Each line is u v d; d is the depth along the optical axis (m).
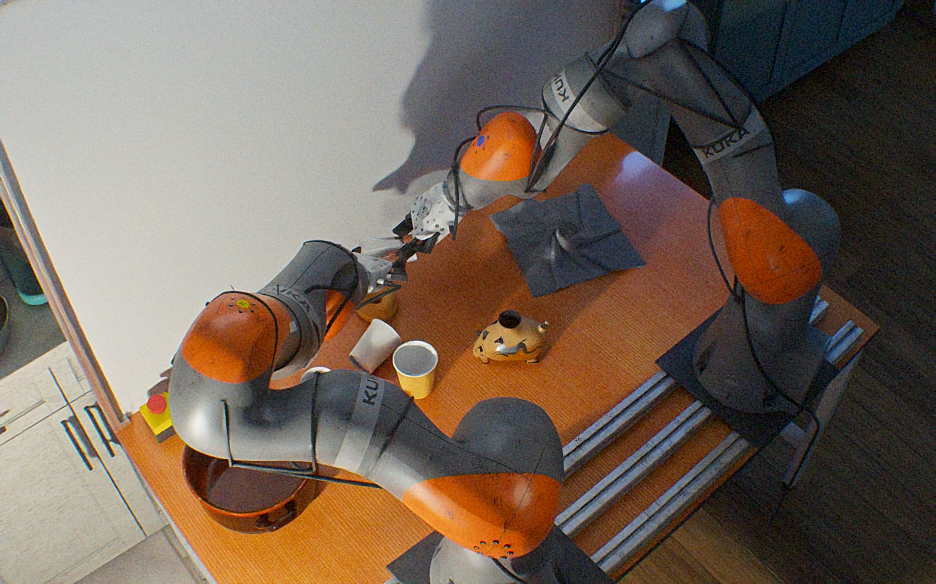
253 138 1.694
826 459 2.597
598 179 2.351
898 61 3.952
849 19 3.656
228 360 1.190
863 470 2.566
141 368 1.832
